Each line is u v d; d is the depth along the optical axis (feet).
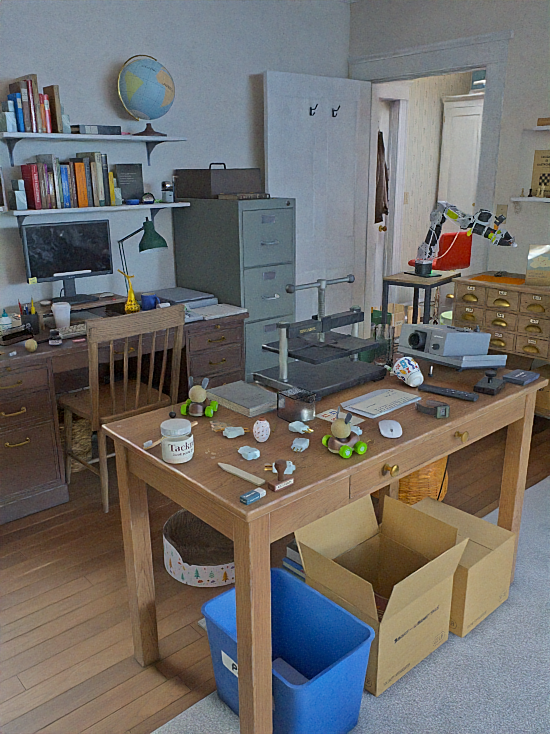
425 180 20.212
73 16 10.523
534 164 11.231
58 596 7.611
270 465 4.922
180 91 12.103
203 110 12.521
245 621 4.776
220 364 11.208
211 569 7.678
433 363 7.560
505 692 6.130
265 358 12.115
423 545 6.809
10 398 8.860
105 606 7.429
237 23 12.592
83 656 6.667
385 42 13.911
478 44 12.284
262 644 4.855
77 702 6.091
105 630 7.040
